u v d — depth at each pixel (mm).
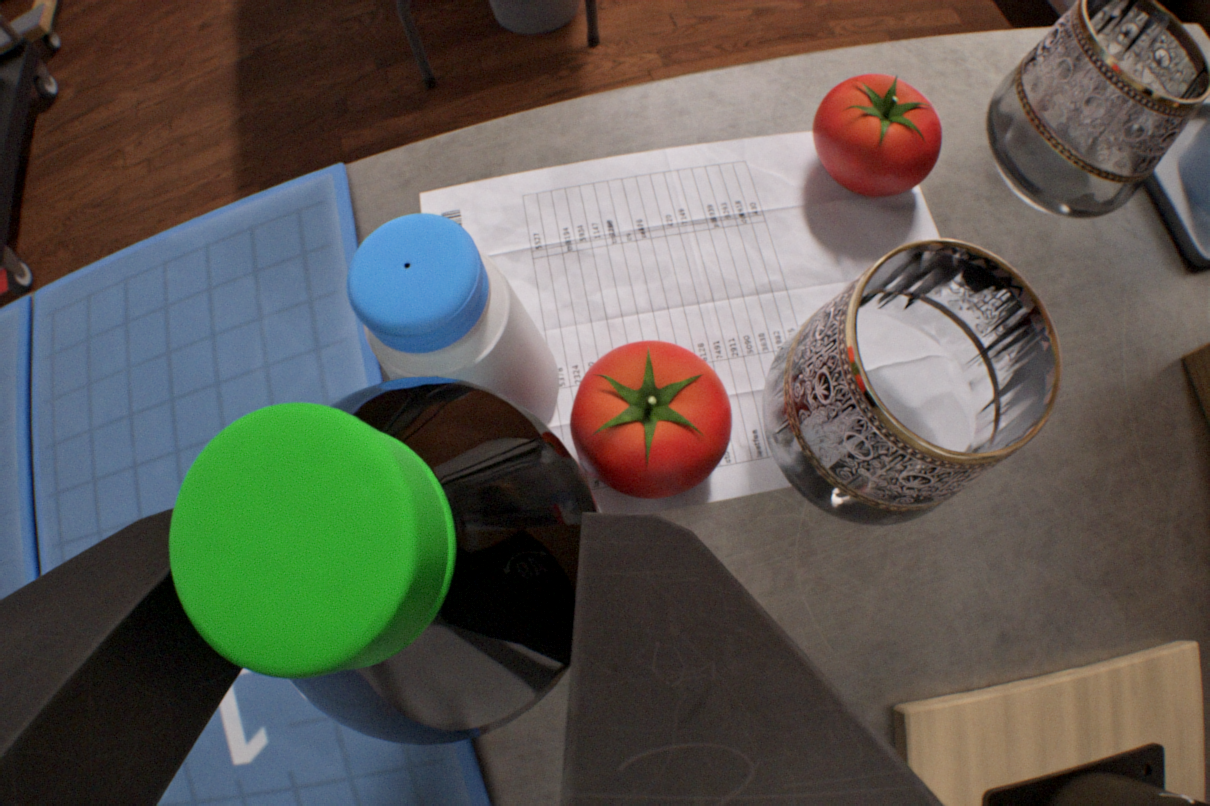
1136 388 262
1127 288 274
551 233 297
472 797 233
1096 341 269
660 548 86
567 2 1378
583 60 1415
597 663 66
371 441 66
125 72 1547
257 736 242
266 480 65
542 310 288
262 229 299
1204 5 1033
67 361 291
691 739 56
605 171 304
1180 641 227
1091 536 248
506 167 308
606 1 1461
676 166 302
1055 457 258
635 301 286
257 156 1414
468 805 232
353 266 178
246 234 300
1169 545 243
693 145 305
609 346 282
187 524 65
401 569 63
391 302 173
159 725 75
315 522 64
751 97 311
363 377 276
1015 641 240
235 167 1412
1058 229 284
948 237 286
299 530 64
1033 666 237
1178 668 216
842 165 266
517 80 1411
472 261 176
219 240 300
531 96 1396
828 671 244
